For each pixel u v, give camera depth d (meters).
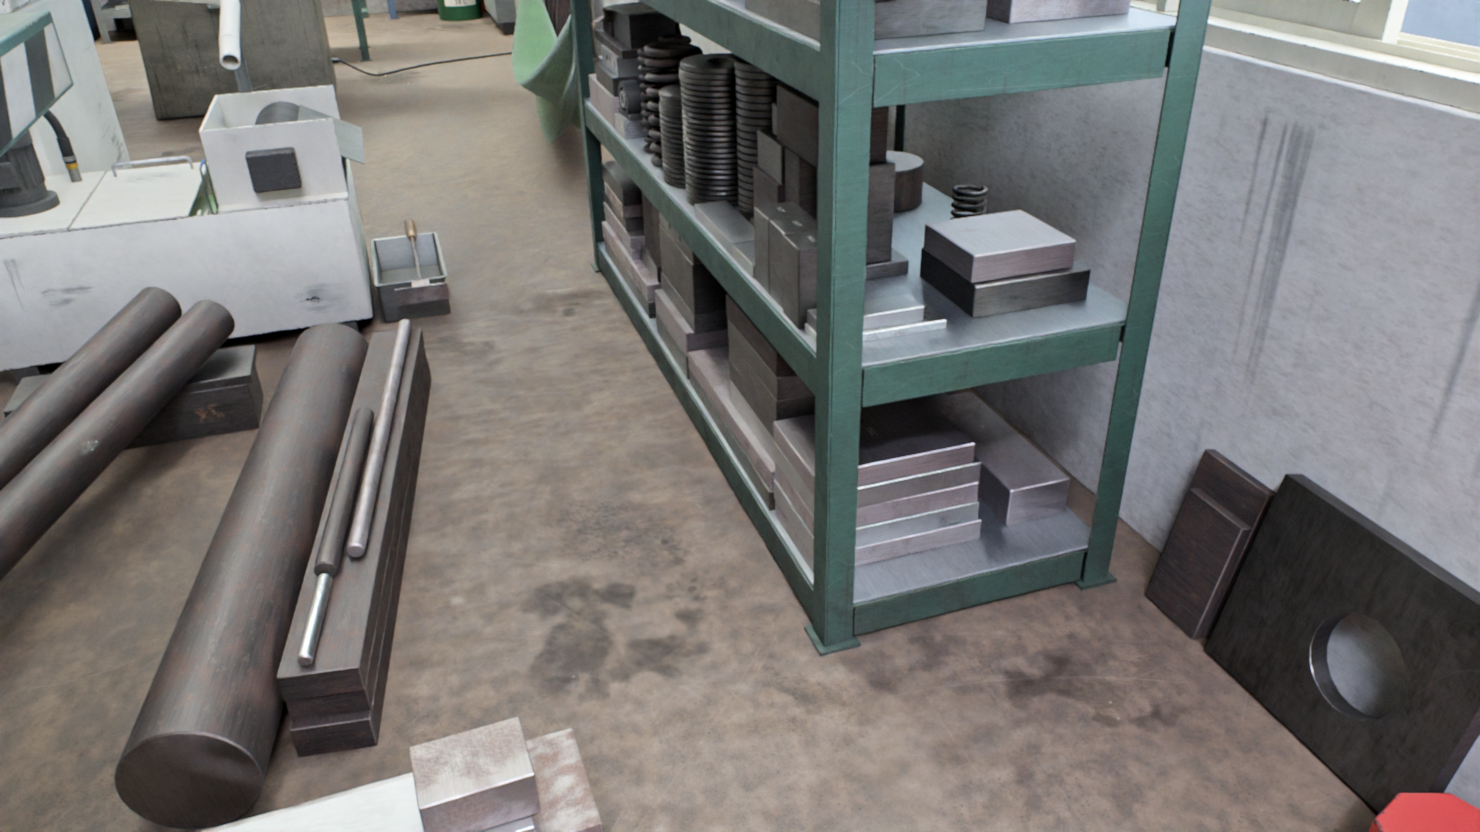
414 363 2.111
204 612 1.407
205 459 2.057
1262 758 1.356
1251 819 1.275
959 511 1.621
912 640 1.564
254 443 1.837
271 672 1.371
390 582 1.615
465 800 1.106
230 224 2.335
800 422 1.636
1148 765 1.350
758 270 1.577
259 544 1.541
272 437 1.810
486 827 1.134
